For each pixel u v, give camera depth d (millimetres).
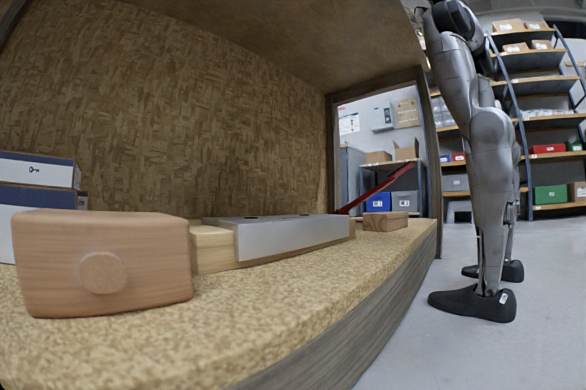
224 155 640
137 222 95
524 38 1005
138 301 87
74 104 295
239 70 689
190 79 549
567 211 933
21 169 71
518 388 61
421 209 1785
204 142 589
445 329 247
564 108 910
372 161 2263
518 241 648
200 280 155
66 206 111
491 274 250
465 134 313
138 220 97
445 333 237
